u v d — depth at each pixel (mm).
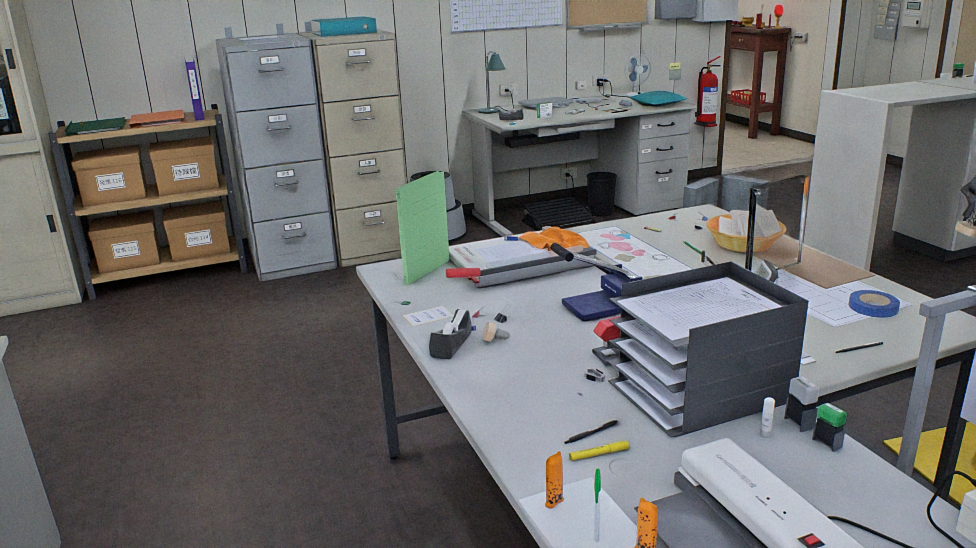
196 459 2820
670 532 1270
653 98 5018
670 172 5133
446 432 2933
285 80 4094
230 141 4681
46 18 4086
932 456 2641
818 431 1526
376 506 2541
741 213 2523
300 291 4272
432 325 2108
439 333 1918
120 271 4333
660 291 1733
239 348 3650
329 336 3736
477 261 2467
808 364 1809
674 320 1588
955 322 1979
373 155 4420
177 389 3306
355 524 2461
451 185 4925
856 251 4000
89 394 3288
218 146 4633
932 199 4307
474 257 2501
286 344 3672
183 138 4571
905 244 4549
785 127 7426
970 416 1576
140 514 2535
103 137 4019
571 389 1767
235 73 3985
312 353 3576
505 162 5284
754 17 7398
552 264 2399
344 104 4258
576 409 1688
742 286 1736
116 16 4214
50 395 3289
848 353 1850
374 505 2547
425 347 1988
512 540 2368
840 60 6282
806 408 1556
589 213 5190
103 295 4324
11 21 3659
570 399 1727
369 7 4724
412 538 2392
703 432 1586
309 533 2428
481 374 1847
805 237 4334
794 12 7037
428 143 5173
